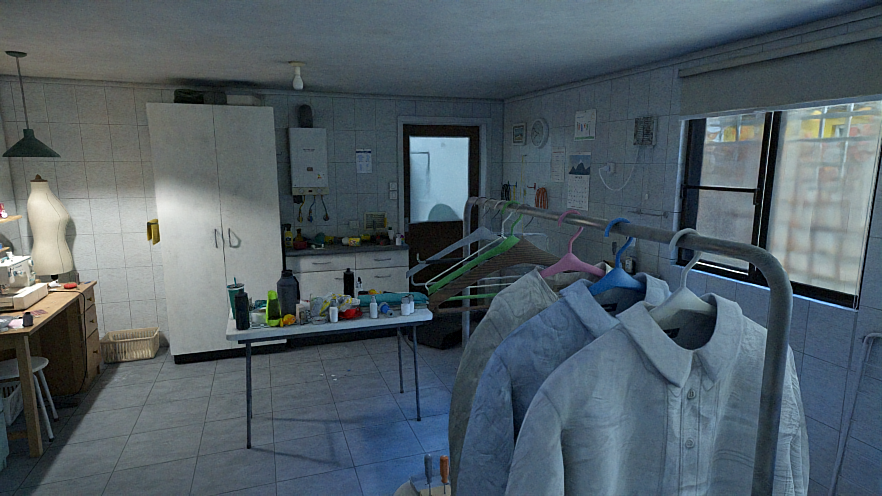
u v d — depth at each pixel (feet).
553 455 2.196
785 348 1.971
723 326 2.434
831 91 7.912
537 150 16.193
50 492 9.064
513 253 3.826
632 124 12.072
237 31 8.557
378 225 18.098
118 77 13.662
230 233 14.202
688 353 2.355
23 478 9.472
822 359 8.320
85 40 9.408
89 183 14.608
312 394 12.610
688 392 2.396
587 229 13.955
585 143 13.819
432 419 11.393
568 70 12.225
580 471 2.282
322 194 16.026
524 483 2.221
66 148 14.311
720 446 2.630
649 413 2.371
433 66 11.648
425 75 12.901
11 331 9.661
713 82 9.852
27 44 9.851
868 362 7.714
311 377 13.583
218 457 10.006
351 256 15.585
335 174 16.711
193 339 14.348
